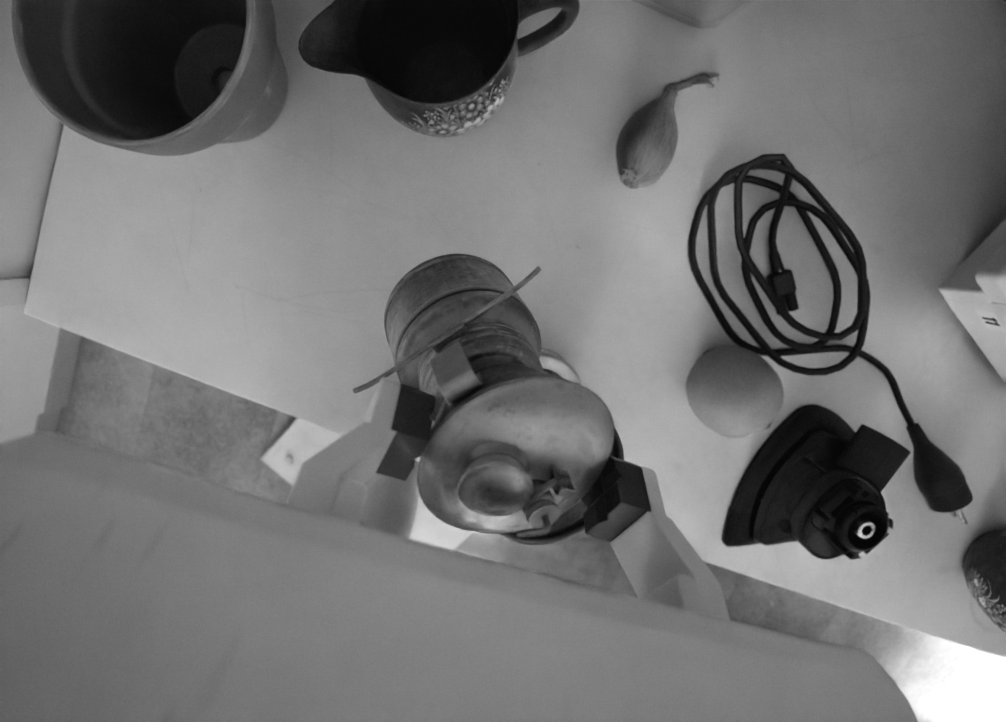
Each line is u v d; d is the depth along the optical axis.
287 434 1.213
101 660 0.062
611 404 0.441
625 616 0.099
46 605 0.063
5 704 0.055
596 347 0.431
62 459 0.076
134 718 0.059
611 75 0.389
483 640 0.085
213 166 0.404
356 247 0.416
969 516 0.462
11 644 0.059
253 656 0.070
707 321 0.426
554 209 0.409
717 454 0.449
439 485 0.127
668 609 0.106
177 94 0.382
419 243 0.415
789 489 0.411
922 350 0.430
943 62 0.384
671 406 0.441
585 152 0.401
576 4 0.302
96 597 0.066
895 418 0.443
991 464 0.451
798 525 0.385
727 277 0.419
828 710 0.103
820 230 0.411
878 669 0.117
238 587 0.075
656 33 0.383
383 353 0.433
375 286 0.422
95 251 0.417
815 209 0.383
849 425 0.444
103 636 0.064
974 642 0.491
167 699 0.062
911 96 0.389
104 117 0.305
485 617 0.087
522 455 0.122
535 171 0.404
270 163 0.403
